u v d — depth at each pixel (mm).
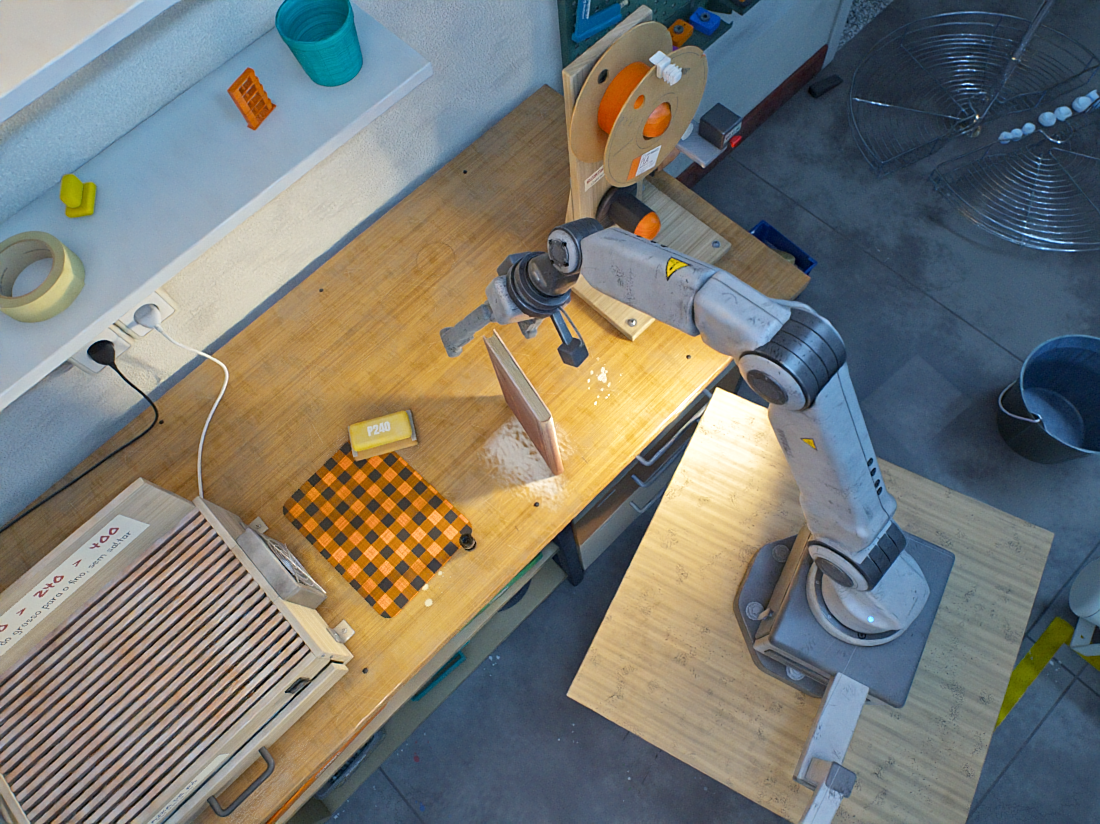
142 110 988
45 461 1273
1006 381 2152
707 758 1056
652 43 986
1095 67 2386
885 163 2407
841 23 2462
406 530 1203
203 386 1331
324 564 1196
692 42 1700
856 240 2358
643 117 968
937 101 2528
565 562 1693
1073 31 2590
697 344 1284
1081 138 2385
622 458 1221
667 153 1089
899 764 1035
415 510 1214
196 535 1095
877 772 1033
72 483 1279
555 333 1314
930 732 1046
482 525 1199
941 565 920
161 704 1112
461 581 1169
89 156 978
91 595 1072
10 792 985
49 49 644
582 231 718
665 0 1640
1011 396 1999
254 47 1028
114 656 1040
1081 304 2220
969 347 2198
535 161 1453
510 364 1035
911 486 1173
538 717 1924
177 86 1001
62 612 1050
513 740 1909
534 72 1518
